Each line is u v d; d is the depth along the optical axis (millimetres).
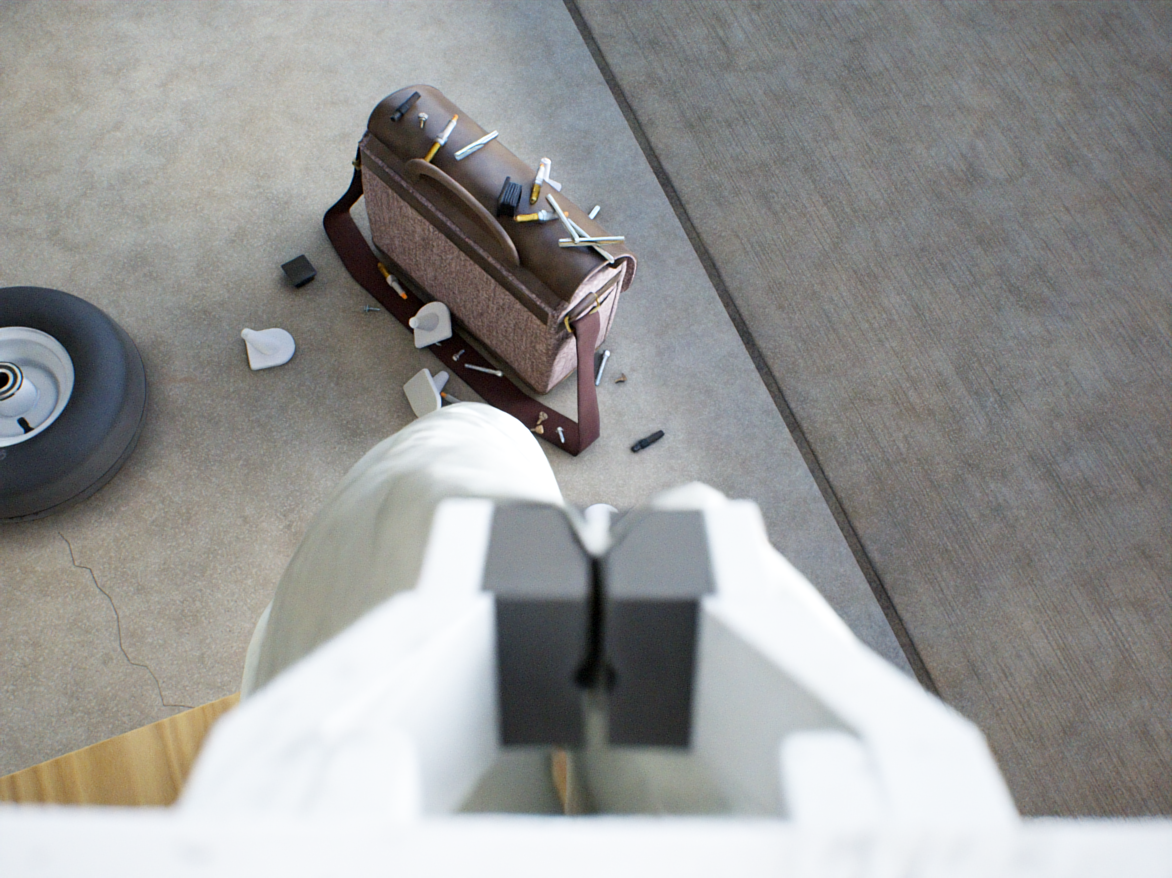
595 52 1794
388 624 80
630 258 1354
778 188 1704
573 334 1332
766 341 1571
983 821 62
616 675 90
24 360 1342
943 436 1534
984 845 52
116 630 1277
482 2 1813
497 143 1353
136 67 1665
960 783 64
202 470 1380
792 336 1580
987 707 1361
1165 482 1544
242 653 1282
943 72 1869
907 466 1505
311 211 1580
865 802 63
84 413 1264
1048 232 1732
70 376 1304
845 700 72
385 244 1506
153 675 1258
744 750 83
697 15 1859
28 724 1217
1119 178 1806
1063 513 1501
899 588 1420
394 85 1708
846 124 1785
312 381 1456
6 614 1269
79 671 1250
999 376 1592
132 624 1282
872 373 1568
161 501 1355
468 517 95
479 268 1325
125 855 51
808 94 1805
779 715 77
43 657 1252
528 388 1490
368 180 1392
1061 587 1449
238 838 52
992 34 1930
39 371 1339
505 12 1809
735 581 86
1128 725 1371
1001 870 50
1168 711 1386
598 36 1809
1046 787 1323
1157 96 1910
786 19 1882
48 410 1317
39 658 1251
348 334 1495
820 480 1482
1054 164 1802
